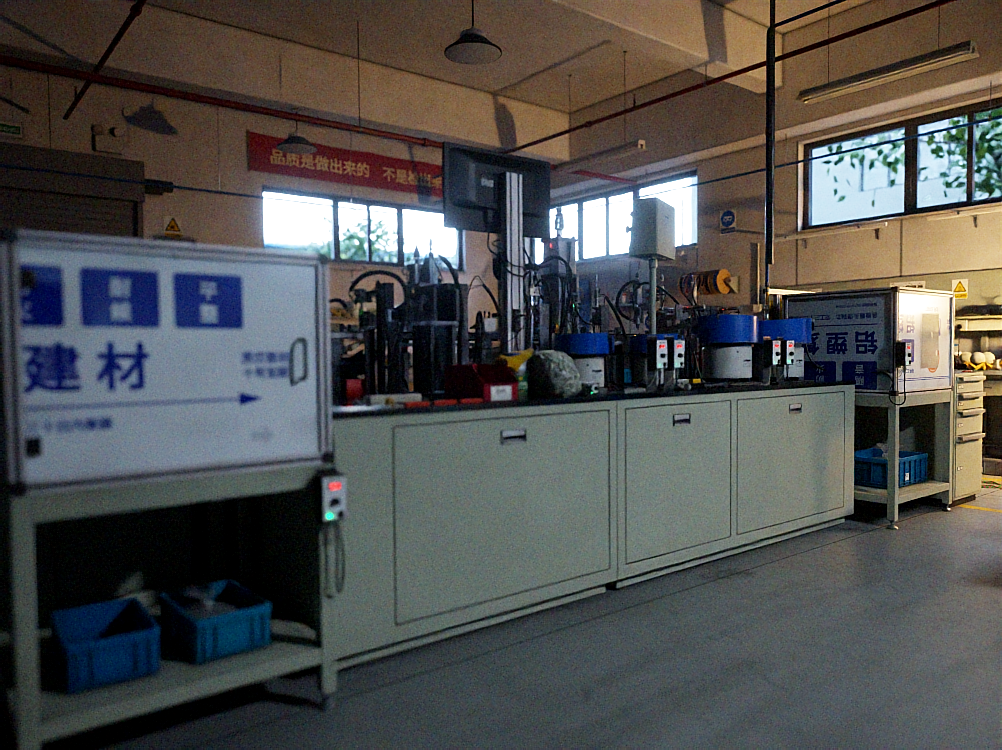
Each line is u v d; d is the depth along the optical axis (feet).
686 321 12.878
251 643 6.494
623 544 9.649
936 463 14.748
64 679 5.695
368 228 32.877
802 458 12.245
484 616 8.286
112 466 5.513
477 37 16.285
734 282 26.187
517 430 8.508
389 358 8.951
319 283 6.434
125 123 26.507
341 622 7.217
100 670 5.800
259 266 6.148
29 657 5.189
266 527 8.049
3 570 6.771
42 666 6.221
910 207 22.086
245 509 8.111
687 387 10.453
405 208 33.975
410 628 7.699
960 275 20.635
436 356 10.138
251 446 6.145
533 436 8.661
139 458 5.624
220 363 5.974
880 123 22.459
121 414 5.541
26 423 5.175
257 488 6.145
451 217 9.433
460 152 9.442
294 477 6.339
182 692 5.822
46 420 5.248
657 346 10.056
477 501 8.187
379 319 9.484
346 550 7.231
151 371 5.661
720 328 11.546
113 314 5.492
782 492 11.906
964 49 16.597
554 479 8.881
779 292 15.005
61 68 17.515
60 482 5.277
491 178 9.672
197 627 6.177
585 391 9.377
